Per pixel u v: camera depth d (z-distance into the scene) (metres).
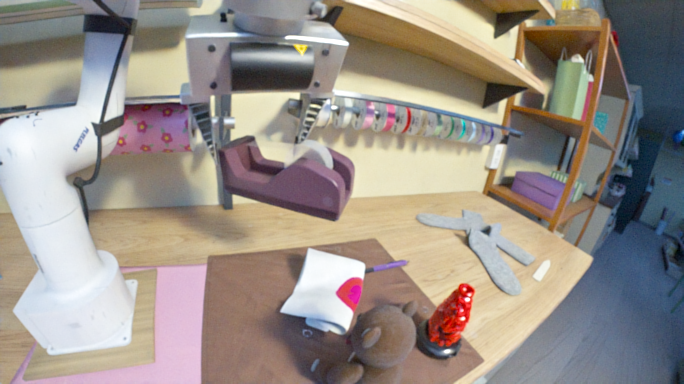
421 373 0.257
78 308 0.164
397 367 0.210
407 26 0.424
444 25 0.425
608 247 2.474
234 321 0.300
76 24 0.293
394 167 0.802
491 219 0.749
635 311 1.237
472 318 0.349
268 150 0.620
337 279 0.398
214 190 0.602
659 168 3.373
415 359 0.278
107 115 0.215
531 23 0.793
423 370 0.261
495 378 0.966
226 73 0.165
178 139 0.370
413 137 0.783
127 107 0.327
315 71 0.196
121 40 0.192
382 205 0.750
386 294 0.396
